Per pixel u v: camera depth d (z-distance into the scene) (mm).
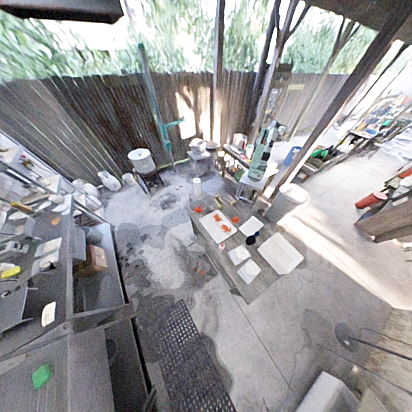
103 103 1833
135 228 2198
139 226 2224
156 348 1334
